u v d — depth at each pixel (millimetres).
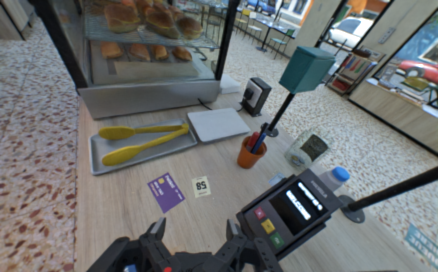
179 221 319
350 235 387
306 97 3185
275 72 3825
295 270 308
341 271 326
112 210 305
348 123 2805
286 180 287
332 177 397
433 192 1991
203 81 541
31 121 1347
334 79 4104
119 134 404
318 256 335
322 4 3945
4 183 998
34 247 835
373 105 3220
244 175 436
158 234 153
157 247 119
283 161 512
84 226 278
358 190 1701
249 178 433
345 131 2568
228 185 403
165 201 338
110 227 286
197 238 306
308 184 266
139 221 303
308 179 269
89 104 402
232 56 3897
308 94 3327
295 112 2616
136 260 130
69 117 1469
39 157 1158
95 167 346
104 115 443
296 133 2186
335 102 3376
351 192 1656
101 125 439
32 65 1860
